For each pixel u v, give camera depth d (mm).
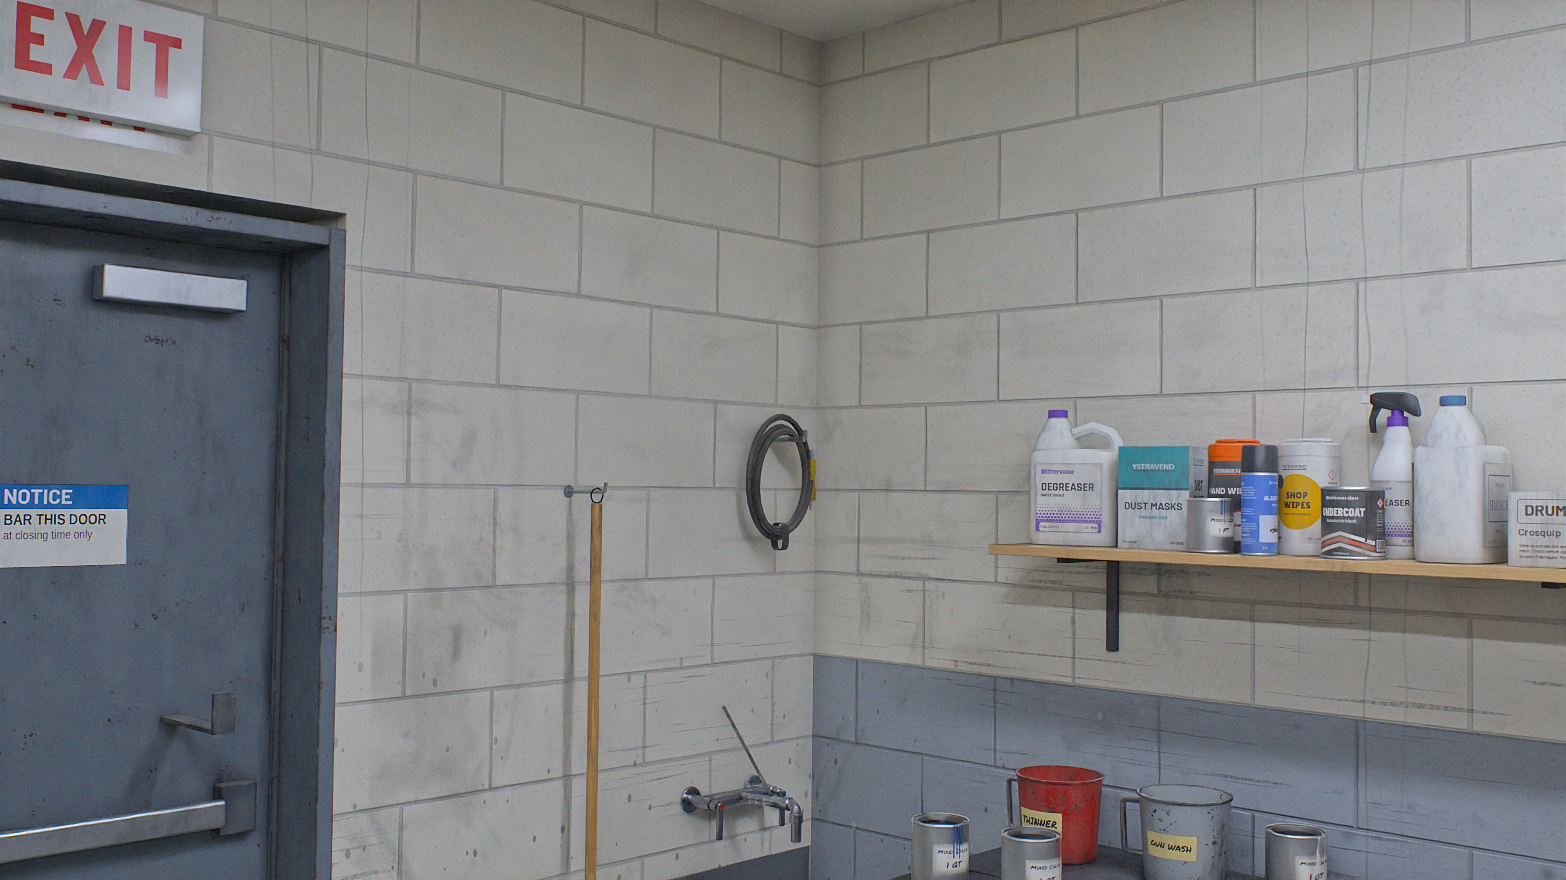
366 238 2762
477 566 2931
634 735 3220
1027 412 3230
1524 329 2528
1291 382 2815
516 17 3019
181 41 2468
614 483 3190
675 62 3338
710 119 3415
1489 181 2576
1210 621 2913
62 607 2500
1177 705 2956
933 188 3432
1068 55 3188
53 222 2493
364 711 2744
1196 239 2963
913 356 3456
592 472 3146
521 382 3015
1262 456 2629
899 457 3475
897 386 3487
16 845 2383
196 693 2667
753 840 3482
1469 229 2597
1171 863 2696
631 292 3233
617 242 3206
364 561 2749
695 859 3346
